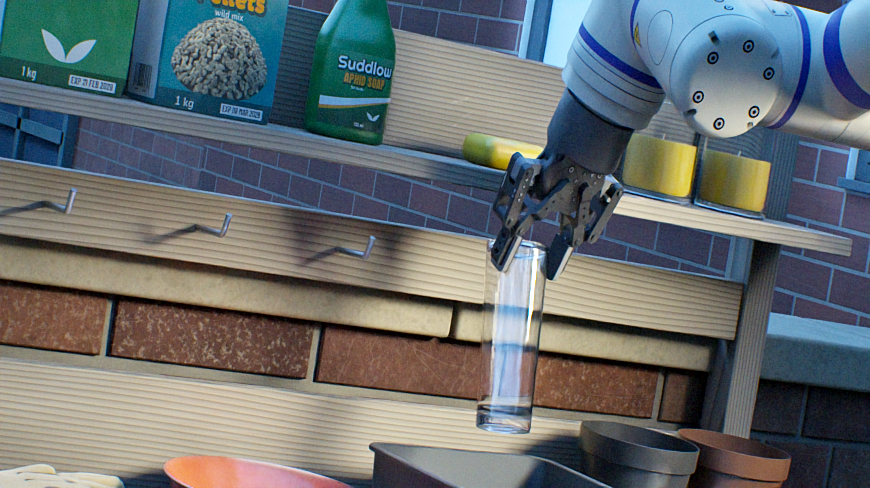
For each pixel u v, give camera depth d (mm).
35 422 1880
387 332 2143
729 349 2345
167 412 1953
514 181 1930
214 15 1824
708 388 2368
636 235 5675
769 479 2187
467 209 6394
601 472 2110
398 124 2056
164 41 1800
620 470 2097
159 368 2012
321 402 2044
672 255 5535
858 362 2494
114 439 1926
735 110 1753
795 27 1780
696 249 5453
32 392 1874
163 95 1807
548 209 1943
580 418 2304
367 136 1936
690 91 1732
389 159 1915
